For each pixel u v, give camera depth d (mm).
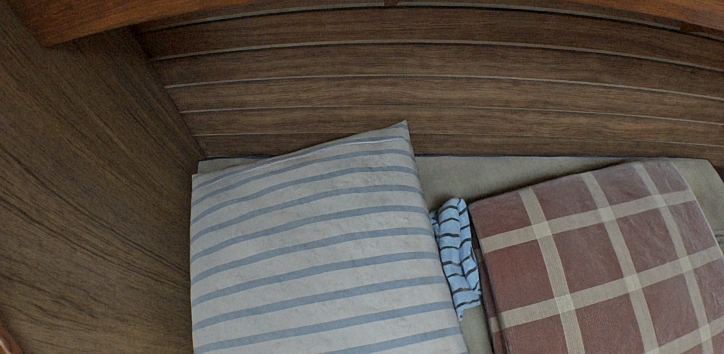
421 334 344
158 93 562
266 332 340
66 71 324
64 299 253
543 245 385
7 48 229
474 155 566
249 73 566
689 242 354
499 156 561
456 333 367
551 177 526
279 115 630
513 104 559
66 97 320
